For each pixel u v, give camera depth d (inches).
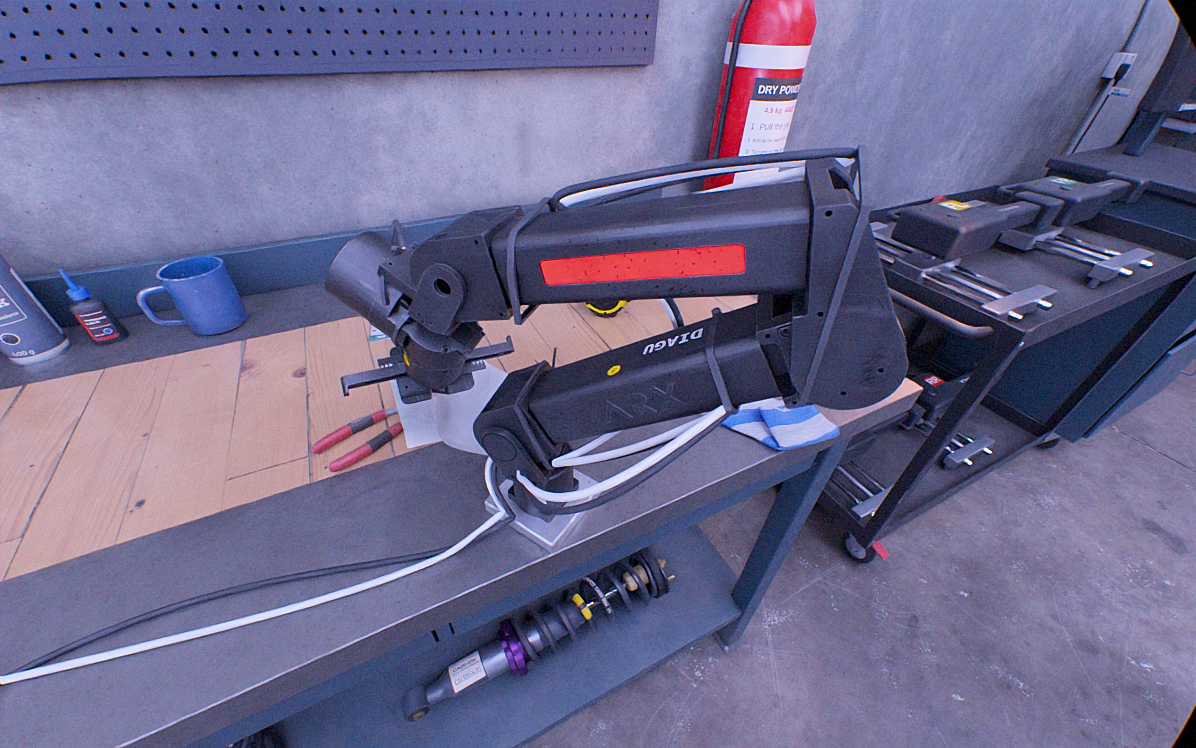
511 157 35.71
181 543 17.46
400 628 15.65
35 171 24.93
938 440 40.83
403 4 27.16
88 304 25.84
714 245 9.71
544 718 36.28
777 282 9.75
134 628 15.12
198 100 26.17
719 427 22.89
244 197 29.59
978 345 72.97
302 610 15.65
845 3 41.14
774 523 35.54
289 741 34.88
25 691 13.66
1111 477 66.72
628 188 12.20
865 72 46.59
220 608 15.65
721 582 45.19
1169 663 47.38
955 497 63.32
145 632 15.03
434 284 12.28
